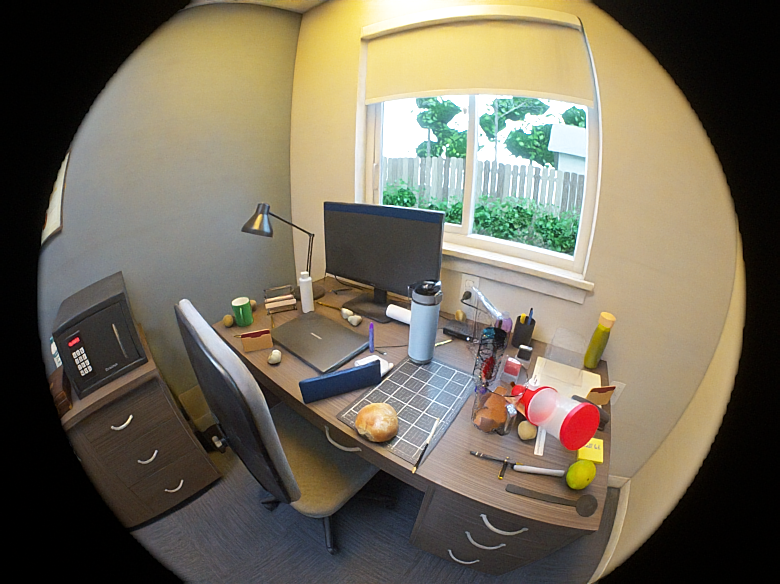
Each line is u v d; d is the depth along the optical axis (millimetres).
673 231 518
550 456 488
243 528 749
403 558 729
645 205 567
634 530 374
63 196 328
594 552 496
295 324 975
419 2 660
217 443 518
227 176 1104
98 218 587
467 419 623
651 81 320
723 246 338
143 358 648
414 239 935
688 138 320
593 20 311
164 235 915
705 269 443
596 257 734
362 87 1021
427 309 740
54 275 378
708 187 330
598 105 568
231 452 1135
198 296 1144
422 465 505
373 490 1056
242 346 860
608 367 796
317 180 1316
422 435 578
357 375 690
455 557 627
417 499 1013
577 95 584
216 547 594
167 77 588
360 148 1150
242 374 366
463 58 743
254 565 581
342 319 1068
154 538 410
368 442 560
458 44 722
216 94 862
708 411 334
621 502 689
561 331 883
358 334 934
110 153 528
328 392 669
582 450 473
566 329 869
